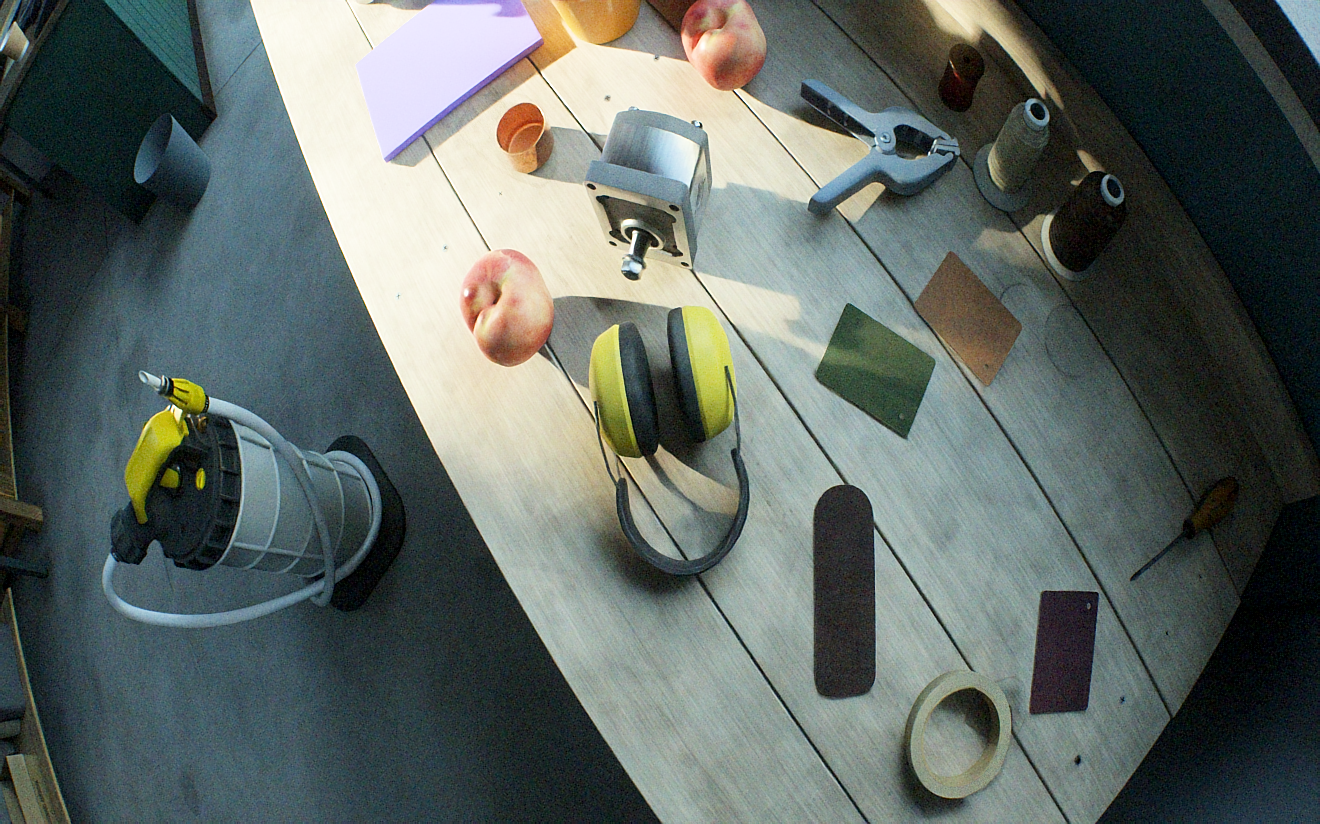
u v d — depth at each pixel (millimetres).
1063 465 546
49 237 2091
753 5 691
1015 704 506
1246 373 491
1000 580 533
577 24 663
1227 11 331
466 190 682
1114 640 502
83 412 1780
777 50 673
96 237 1976
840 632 541
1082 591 515
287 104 762
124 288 1861
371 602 1479
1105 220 492
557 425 613
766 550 567
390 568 1491
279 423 1618
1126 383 553
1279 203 374
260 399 1644
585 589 578
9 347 2009
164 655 1519
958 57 586
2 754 1243
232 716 1453
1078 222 521
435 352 645
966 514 550
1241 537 495
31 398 1879
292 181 1797
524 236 659
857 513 561
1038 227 597
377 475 1525
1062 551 529
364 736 1408
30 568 1552
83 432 1759
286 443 1109
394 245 680
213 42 2080
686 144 546
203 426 933
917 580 544
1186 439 529
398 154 707
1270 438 484
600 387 533
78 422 1776
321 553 1278
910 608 540
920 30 661
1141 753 470
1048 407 559
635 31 701
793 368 598
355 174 711
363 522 1427
